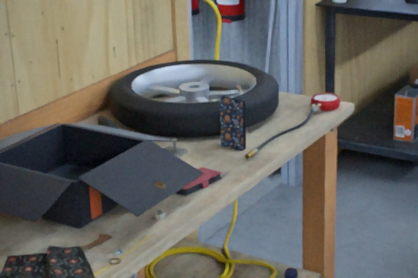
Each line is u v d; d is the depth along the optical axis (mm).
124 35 3212
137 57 3299
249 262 3333
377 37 5248
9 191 2263
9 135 2760
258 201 4515
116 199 2205
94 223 2313
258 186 4684
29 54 2818
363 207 4410
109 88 3142
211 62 3244
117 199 2206
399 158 4965
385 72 5448
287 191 4614
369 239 4100
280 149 2739
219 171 2547
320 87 4691
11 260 2141
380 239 4096
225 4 4824
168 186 2308
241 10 4853
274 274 3250
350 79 5010
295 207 4436
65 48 2956
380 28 5265
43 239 2240
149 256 2181
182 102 2857
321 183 3149
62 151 2653
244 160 2668
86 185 2273
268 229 4227
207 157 2700
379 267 3861
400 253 3968
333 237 3281
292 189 4635
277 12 4875
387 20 5338
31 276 2066
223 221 4321
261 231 4210
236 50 5086
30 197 2226
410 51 5762
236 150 2743
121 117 2921
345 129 4790
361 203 4453
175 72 3222
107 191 2223
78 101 3012
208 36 5159
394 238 4100
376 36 5232
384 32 5328
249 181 2552
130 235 2244
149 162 2376
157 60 3360
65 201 2275
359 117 4954
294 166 4624
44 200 2205
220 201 2430
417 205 4410
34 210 2184
